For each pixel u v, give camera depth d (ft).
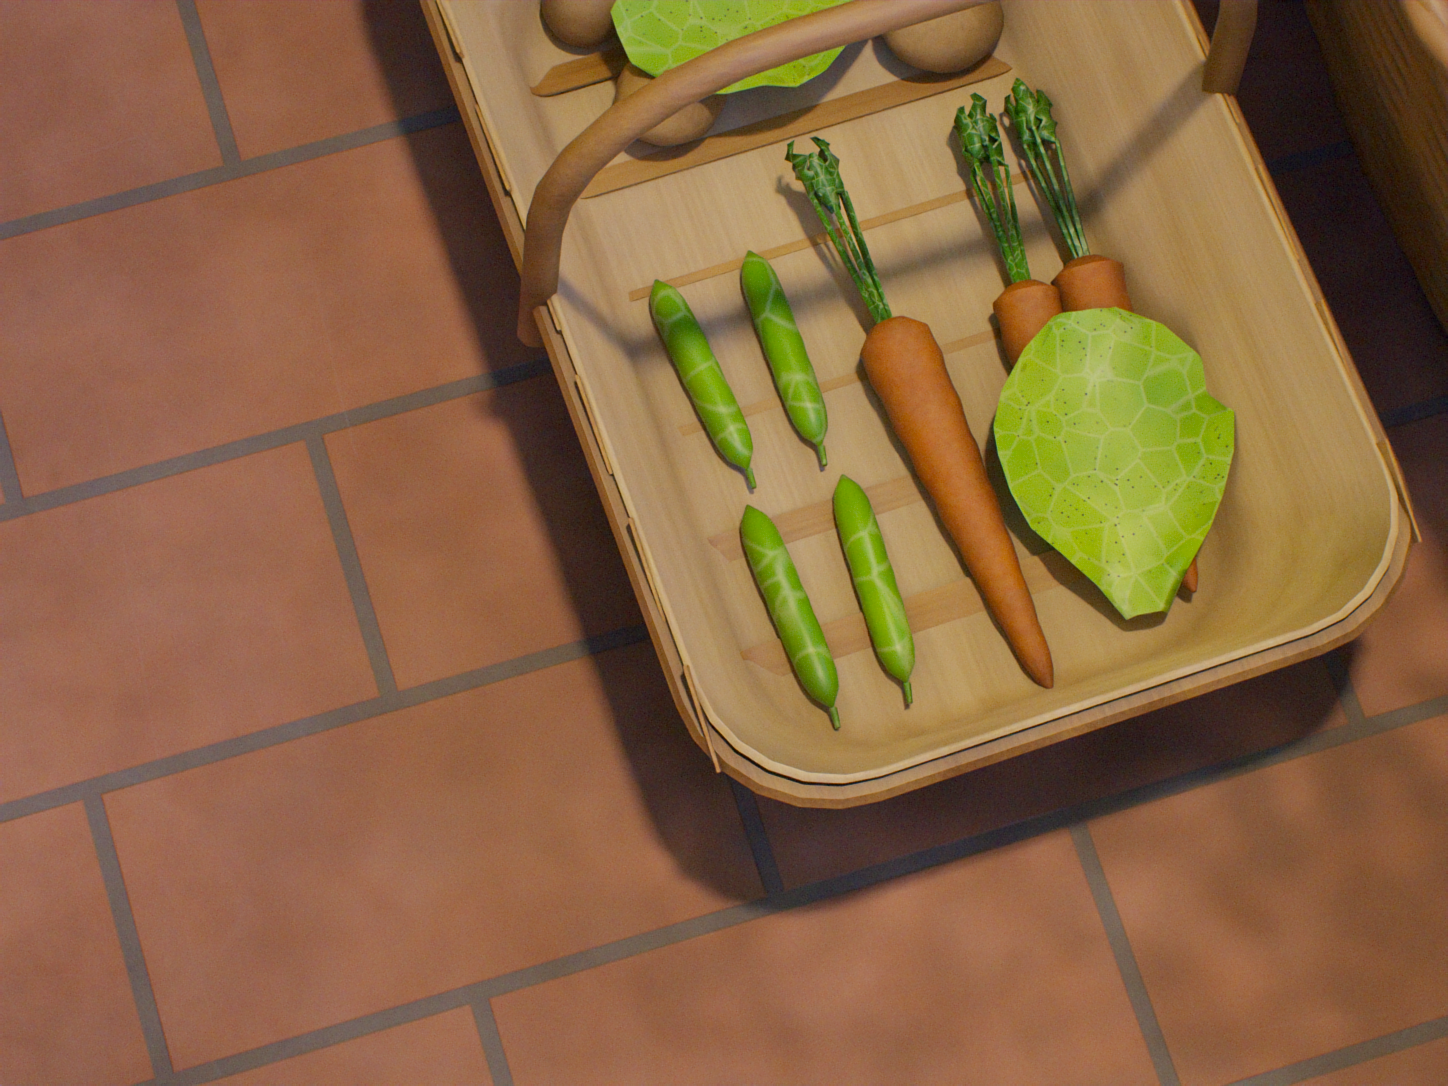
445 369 4.346
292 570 4.244
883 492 4.292
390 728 4.178
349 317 4.366
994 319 4.386
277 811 4.135
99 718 4.168
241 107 4.465
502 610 4.236
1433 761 4.215
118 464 4.284
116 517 4.259
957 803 4.172
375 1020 4.051
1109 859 4.155
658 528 3.999
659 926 4.104
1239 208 4.119
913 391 4.250
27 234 4.390
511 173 4.048
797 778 3.803
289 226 4.408
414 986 4.067
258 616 4.221
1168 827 4.172
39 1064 4.017
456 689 4.198
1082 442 4.257
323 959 4.074
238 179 4.428
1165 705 3.873
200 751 4.158
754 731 3.935
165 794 4.137
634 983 4.079
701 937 4.101
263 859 4.114
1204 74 4.120
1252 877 4.154
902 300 4.391
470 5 4.267
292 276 4.383
